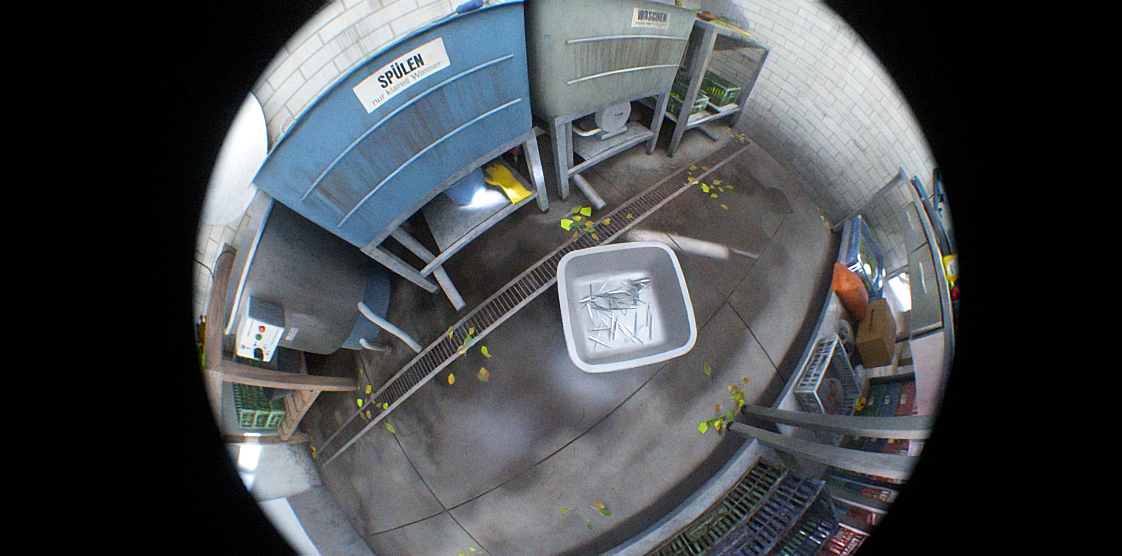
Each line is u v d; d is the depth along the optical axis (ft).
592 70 1.645
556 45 1.226
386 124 0.987
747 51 2.428
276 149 0.375
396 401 2.619
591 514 2.156
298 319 1.191
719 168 3.884
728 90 3.094
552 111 2.000
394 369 2.789
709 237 3.350
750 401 2.541
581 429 2.566
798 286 3.051
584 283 3.057
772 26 1.332
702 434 2.459
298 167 0.620
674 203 3.558
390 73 0.693
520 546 1.937
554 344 2.906
